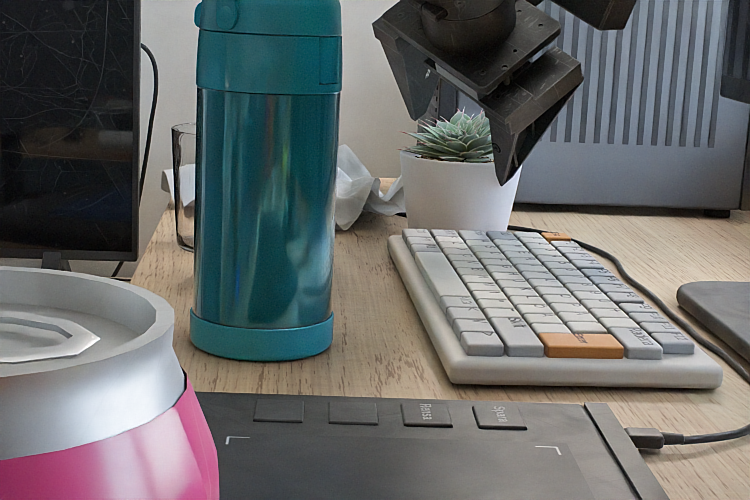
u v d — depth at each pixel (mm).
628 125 1075
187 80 1862
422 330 705
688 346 630
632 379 610
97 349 145
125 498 128
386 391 598
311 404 545
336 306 748
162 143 1878
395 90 1886
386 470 476
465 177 917
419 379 619
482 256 806
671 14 1059
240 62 605
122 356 131
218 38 610
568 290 734
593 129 1073
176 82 1862
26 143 1650
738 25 904
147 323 150
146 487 131
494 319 656
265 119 609
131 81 1644
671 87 1071
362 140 1897
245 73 605
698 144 1082
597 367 608
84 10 1622
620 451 507
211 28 613
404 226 1001
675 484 502
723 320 708
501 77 843
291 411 532
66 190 1666
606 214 1096
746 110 1079
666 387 614
